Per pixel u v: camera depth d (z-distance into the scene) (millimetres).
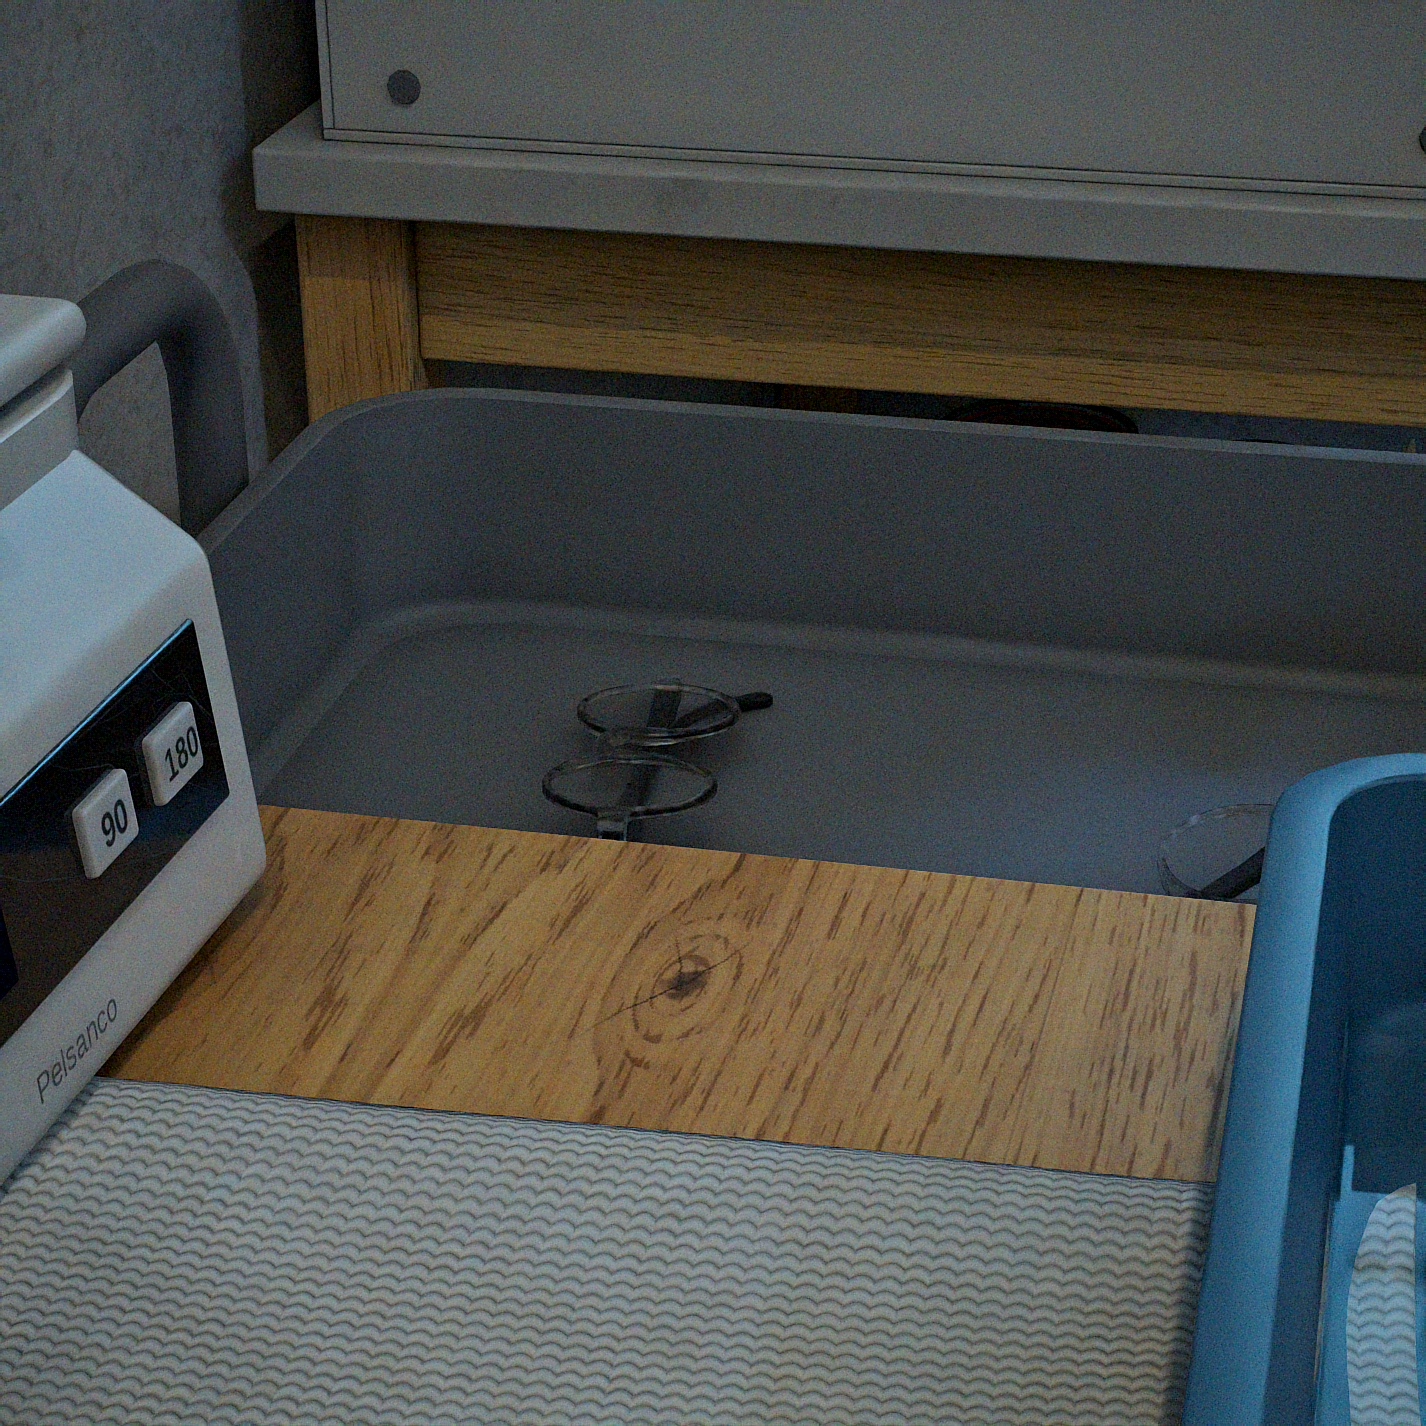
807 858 899
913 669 1010
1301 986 501
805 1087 575
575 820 921
